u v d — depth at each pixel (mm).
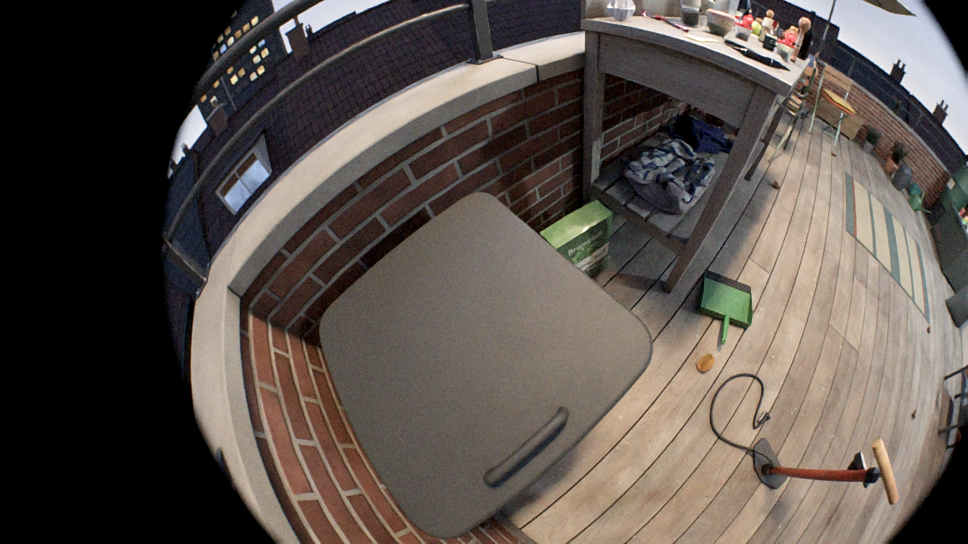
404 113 421
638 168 910
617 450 731
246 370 171
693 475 660
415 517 181
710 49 381
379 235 509
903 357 744
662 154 988
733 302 1029
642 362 321
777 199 1416
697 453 706
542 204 945
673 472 674
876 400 663
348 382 275
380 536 185
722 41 466
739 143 488
